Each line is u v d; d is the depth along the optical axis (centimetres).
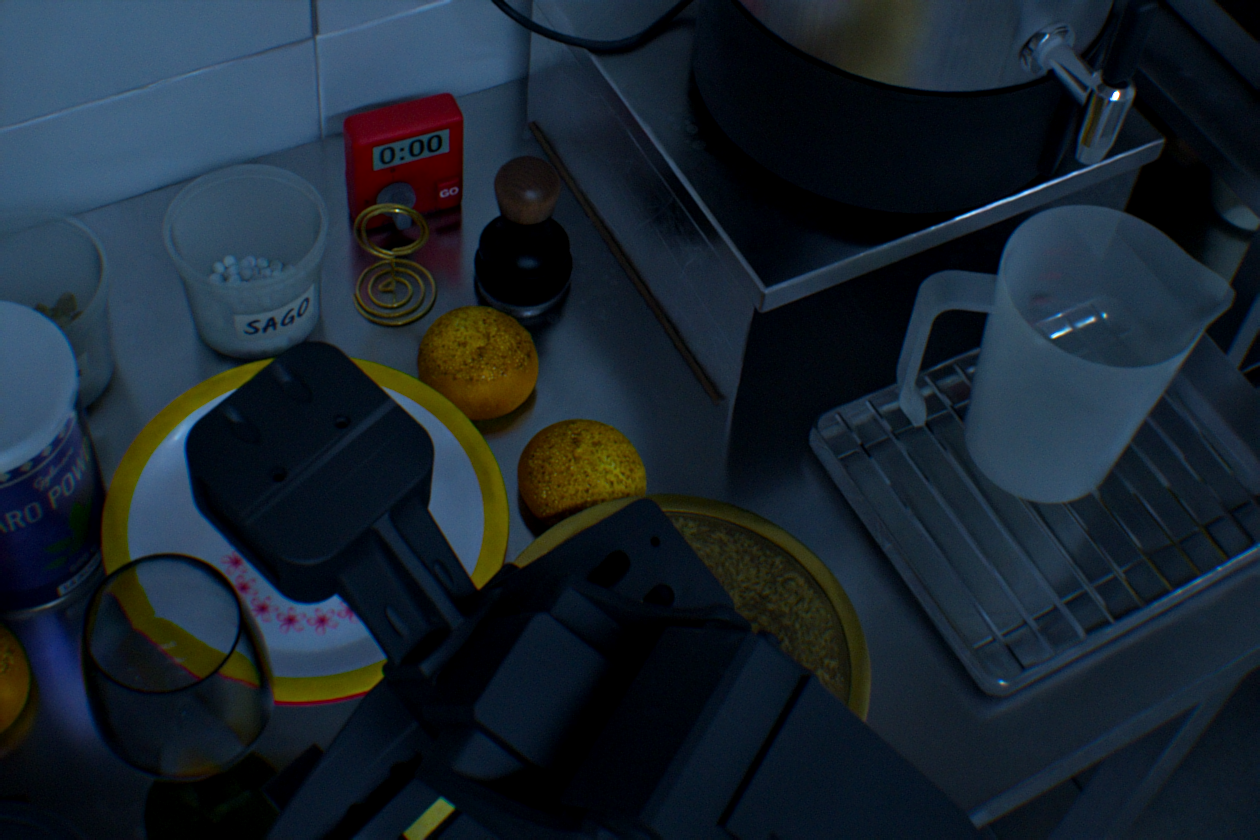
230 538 40.2
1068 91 88.3
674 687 33.8
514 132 119.1
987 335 94.8
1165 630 95.8
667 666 34.6
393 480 39.4
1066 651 91.9
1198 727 117.0
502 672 36.1
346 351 104.7
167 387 101.5
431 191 111.3
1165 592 97.1
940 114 91.9
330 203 113.0
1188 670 94.0
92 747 85.1
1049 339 102.6
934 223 99.3
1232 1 123.4
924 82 90.2
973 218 100.5
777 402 105.0
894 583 96.7
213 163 114.4
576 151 113.8
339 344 105.0
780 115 95.6
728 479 100.7
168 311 105.5
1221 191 131.0
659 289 108.0
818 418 101.7
